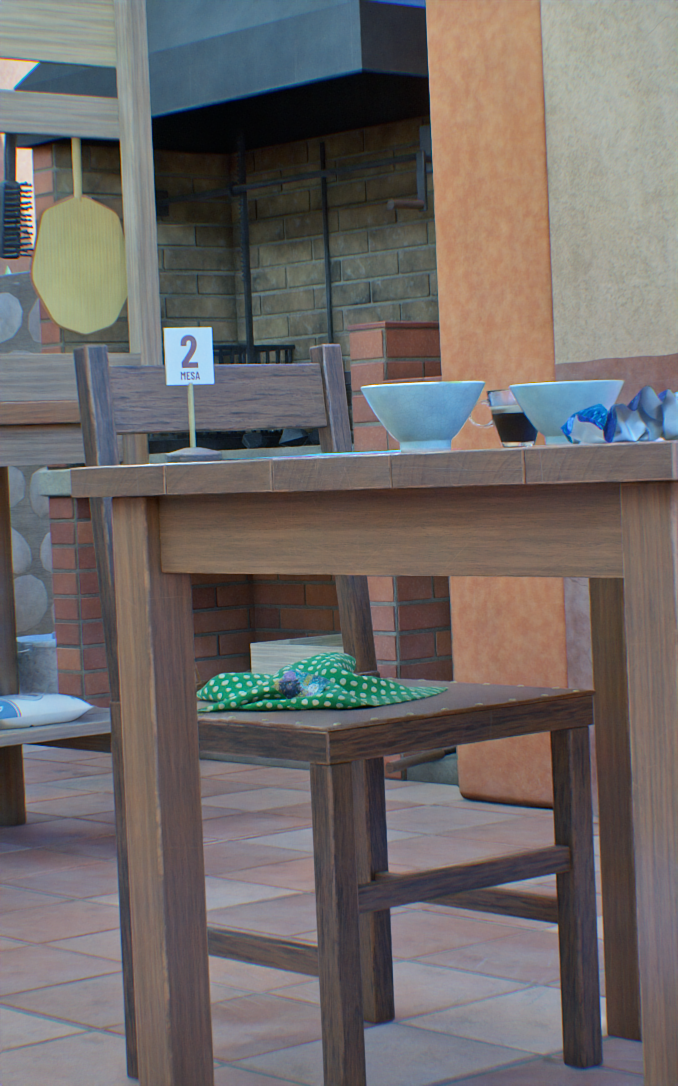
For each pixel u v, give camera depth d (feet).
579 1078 9.546
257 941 9.220
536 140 16.412
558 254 16.322
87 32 15.573
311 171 21.859
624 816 10.067
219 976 11.742
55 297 15.661
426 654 18.611
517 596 16.792
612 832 10.123
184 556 8.365
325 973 8.888
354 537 7.696
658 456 6.510
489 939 12.357
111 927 13.105
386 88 21.443
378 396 7.600
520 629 16.788
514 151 16.573
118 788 9.797
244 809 17.337
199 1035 8.574
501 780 17.012
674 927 6.693
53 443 15.349
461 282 17.032
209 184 22.574
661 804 6.704
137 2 15.656
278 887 14.156
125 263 16.018
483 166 16.804
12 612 17.044
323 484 7.547
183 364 8.515
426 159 18.869
